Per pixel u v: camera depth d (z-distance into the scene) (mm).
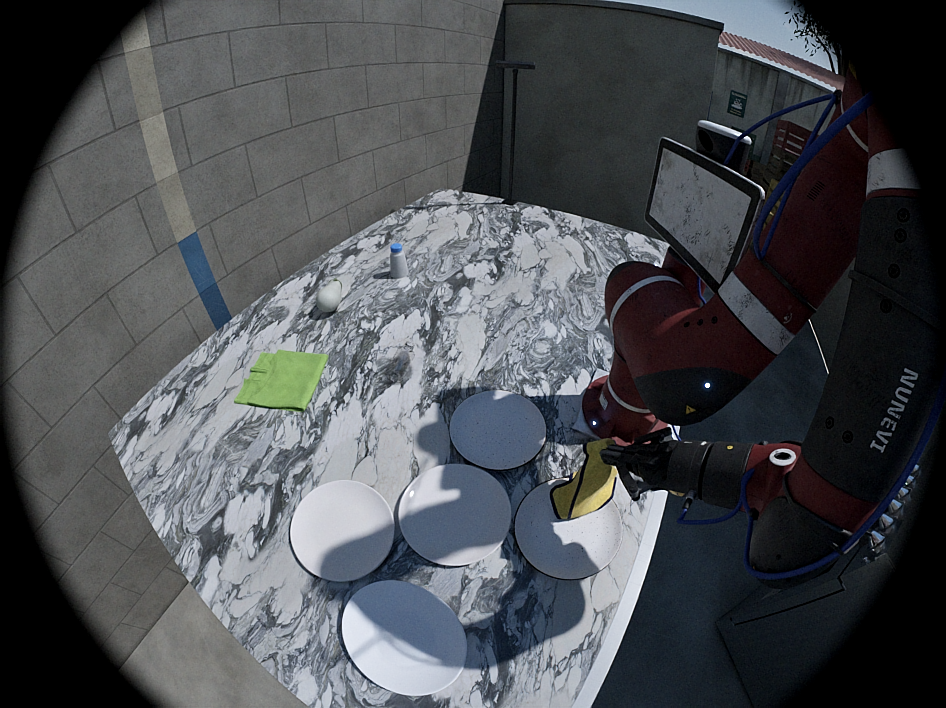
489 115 2066
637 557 528
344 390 812
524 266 1217
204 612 967
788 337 275
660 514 585
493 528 575
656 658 918
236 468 640
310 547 530
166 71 498
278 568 499
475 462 664
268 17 650
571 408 779
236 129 799
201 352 903
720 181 351
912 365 90
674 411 378
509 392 788
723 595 1057
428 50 1331
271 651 382
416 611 465
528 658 411
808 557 147
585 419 743
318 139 1104
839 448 135
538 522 583
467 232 1415
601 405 731
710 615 1005
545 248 1321
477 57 1668
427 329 971
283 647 393
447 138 1797
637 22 1345
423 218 1530
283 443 697
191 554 480
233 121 775
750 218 312
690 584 1131
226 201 891
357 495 613
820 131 3994
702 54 1283
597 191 2263
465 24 1430
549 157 2272
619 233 1466
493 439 713
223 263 972
